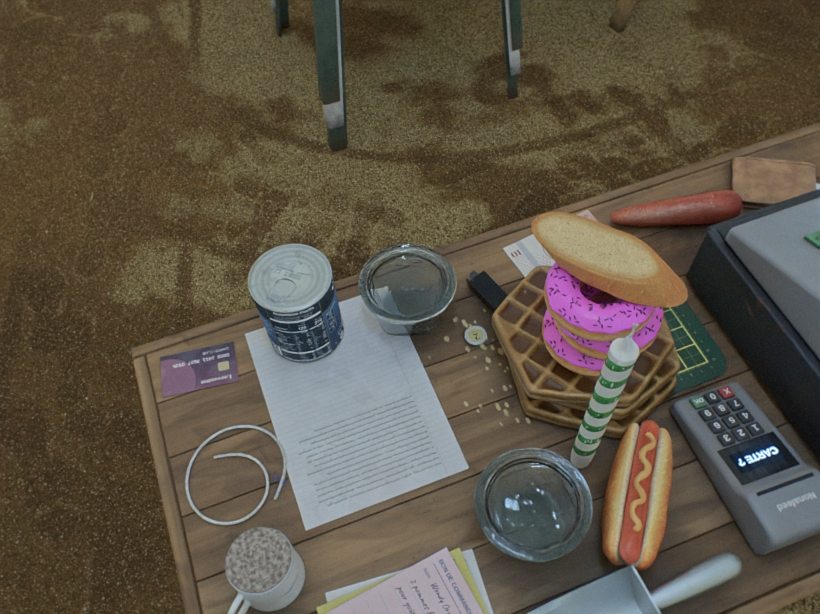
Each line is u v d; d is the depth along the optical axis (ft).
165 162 6.837
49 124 7.173
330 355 2.786
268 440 2.619
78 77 7.528
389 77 7.339
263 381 2.743
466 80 7.270
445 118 6.998
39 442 5.379
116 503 5.110
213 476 2.556
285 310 2.472
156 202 6.578
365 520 2.453
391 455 2.567
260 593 2.138
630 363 1.883
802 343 2.387
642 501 2.266
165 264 6.203
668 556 2.351
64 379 5.652
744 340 2.646
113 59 7.658
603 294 2.446
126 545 4.952
